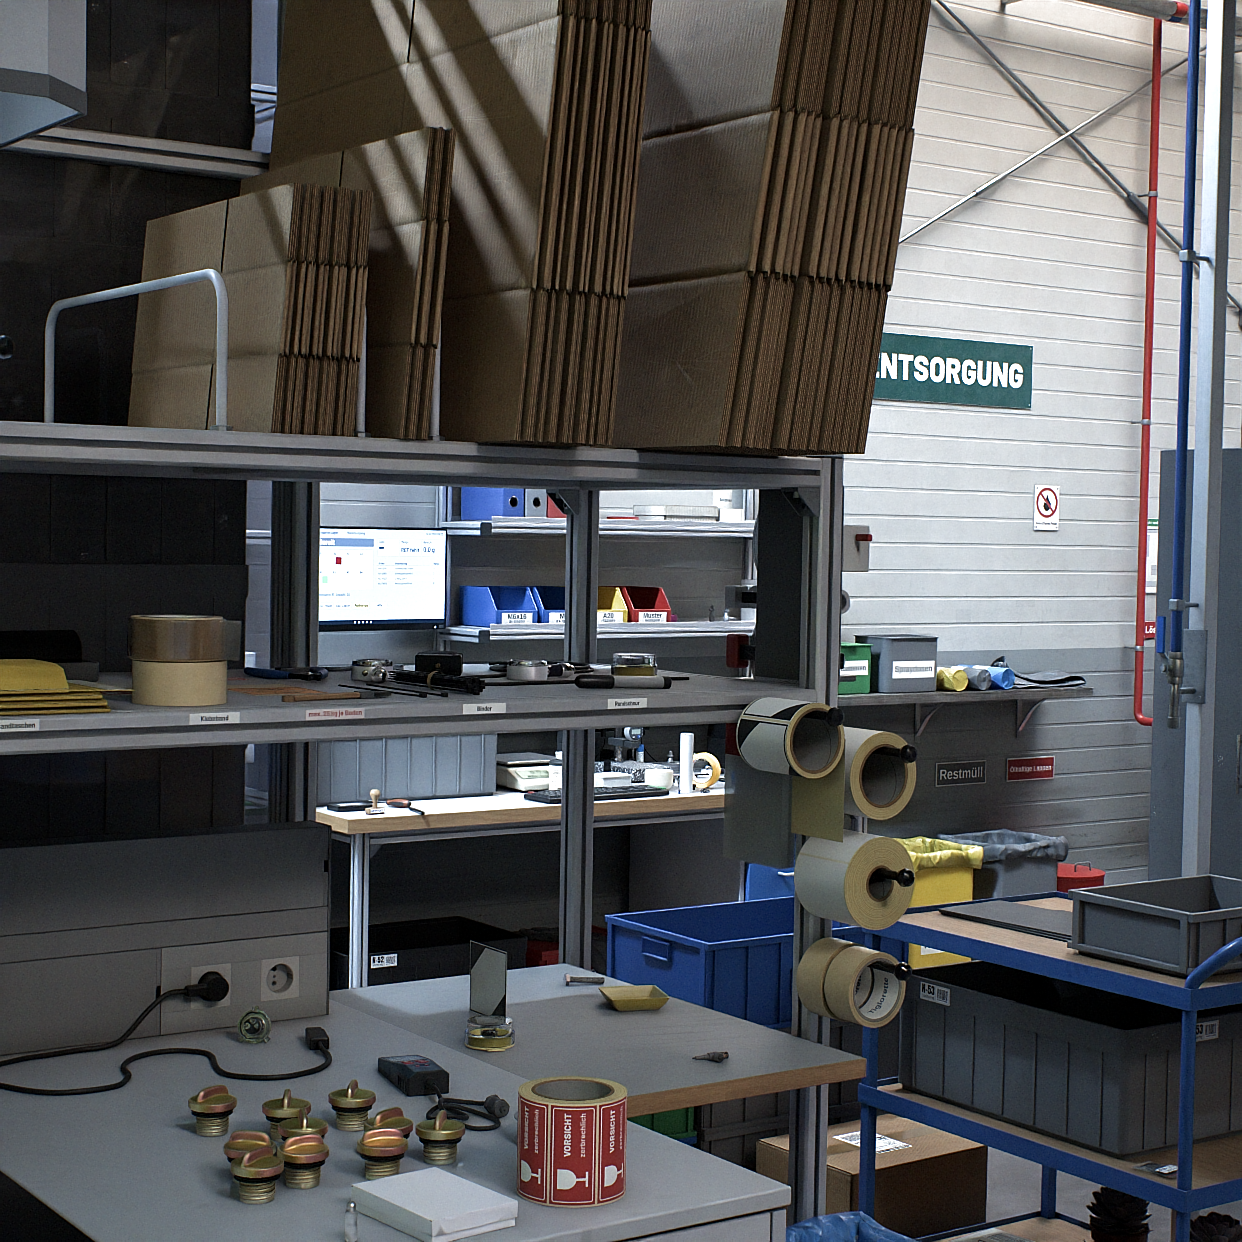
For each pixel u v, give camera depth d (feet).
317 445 8.091
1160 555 21.072
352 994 10.295
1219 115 14.295
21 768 10.033
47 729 7.545
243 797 10.694
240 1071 8.677
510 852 23.252
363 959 19.633
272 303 8.106
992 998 13.782
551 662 10.699
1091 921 13.258
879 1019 9.334
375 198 8.591
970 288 26.720
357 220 8.191
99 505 10.204
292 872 9.569
